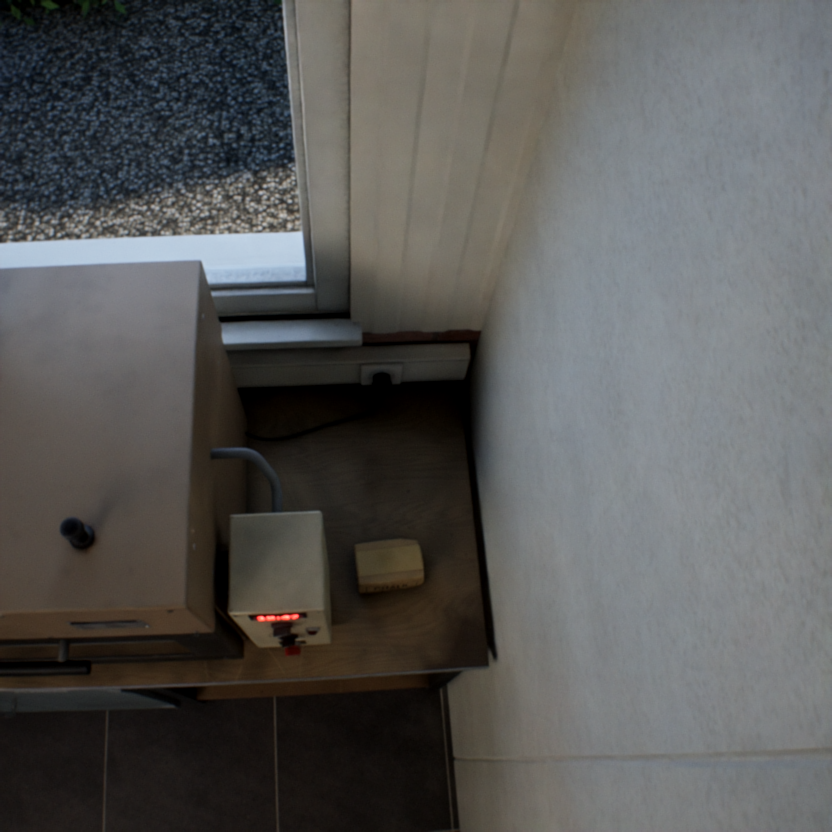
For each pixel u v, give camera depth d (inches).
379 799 86.08
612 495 32.88
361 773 87.10
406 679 85.43
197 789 85.01
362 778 86.89
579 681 38.37
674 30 24.64
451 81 38.31
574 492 38.34
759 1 19.45
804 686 18.85
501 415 55.14
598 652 35.29
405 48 36.06
